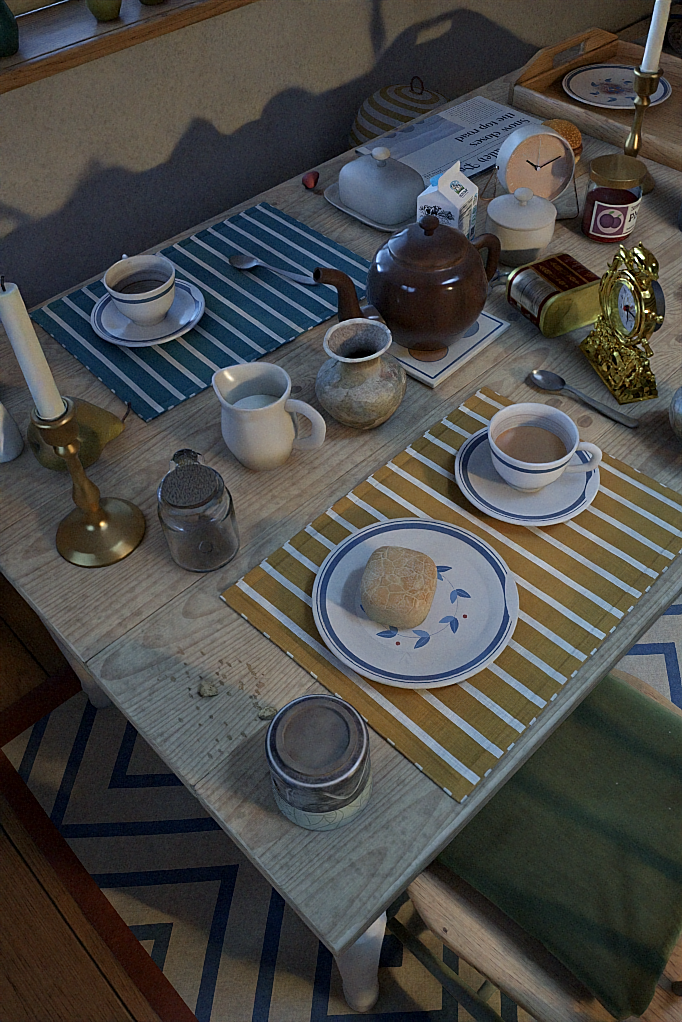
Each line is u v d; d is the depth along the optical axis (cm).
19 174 141.5
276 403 81.9
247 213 123.5
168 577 80.1
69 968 126.4
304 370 99.5
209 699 71.4
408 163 130.7
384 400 86.8
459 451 86.7
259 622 75.9
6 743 151.1
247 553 81.6
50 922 131.0
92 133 146.8
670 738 91.1
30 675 160.9
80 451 85.8
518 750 67.1
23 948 128.5
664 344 100.0
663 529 81.1
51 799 143.8
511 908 82.7
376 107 174.3
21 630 167.8
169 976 124.8
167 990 123.5
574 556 79.4
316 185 128.7
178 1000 122.5
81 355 102.8
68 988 124.6
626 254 87.3
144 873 134.9
